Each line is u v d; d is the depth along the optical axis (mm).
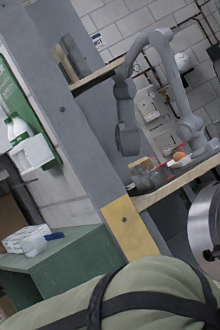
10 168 4103
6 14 3117
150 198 3165
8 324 1414
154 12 9725
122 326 1220
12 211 4362
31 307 1428
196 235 1702
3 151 3667
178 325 1223
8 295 3954
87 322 1268
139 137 3495
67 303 1336
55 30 4126
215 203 1693
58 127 3100
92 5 9552
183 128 3363
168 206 4129
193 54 9763
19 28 3121
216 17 9851
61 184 3450
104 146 4097
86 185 3092
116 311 1241
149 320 1215
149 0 9733
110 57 9511
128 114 3485
